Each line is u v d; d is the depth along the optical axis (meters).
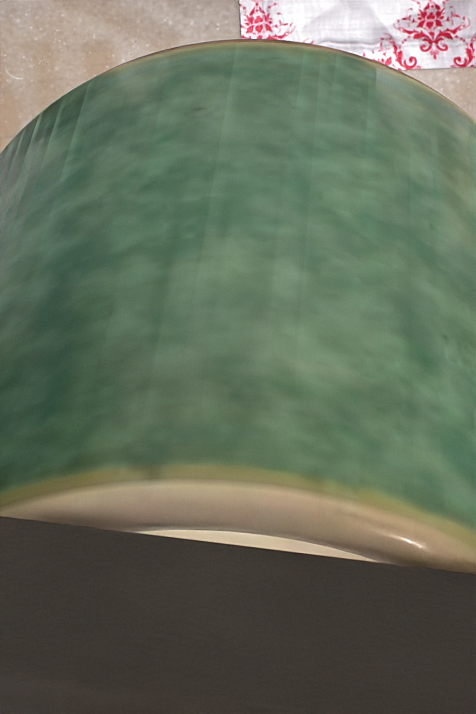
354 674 0.100
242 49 0.211
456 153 0.206
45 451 0.153
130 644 0.099
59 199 0.194
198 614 0.104
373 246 0.179
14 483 0.151
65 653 0.097
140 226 0.181
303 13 0.600
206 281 0.170
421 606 0.110
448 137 0.208
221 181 0.185
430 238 0.186
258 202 0.182
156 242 0.177
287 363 0.160
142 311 0.167
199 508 0.144
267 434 0.151
